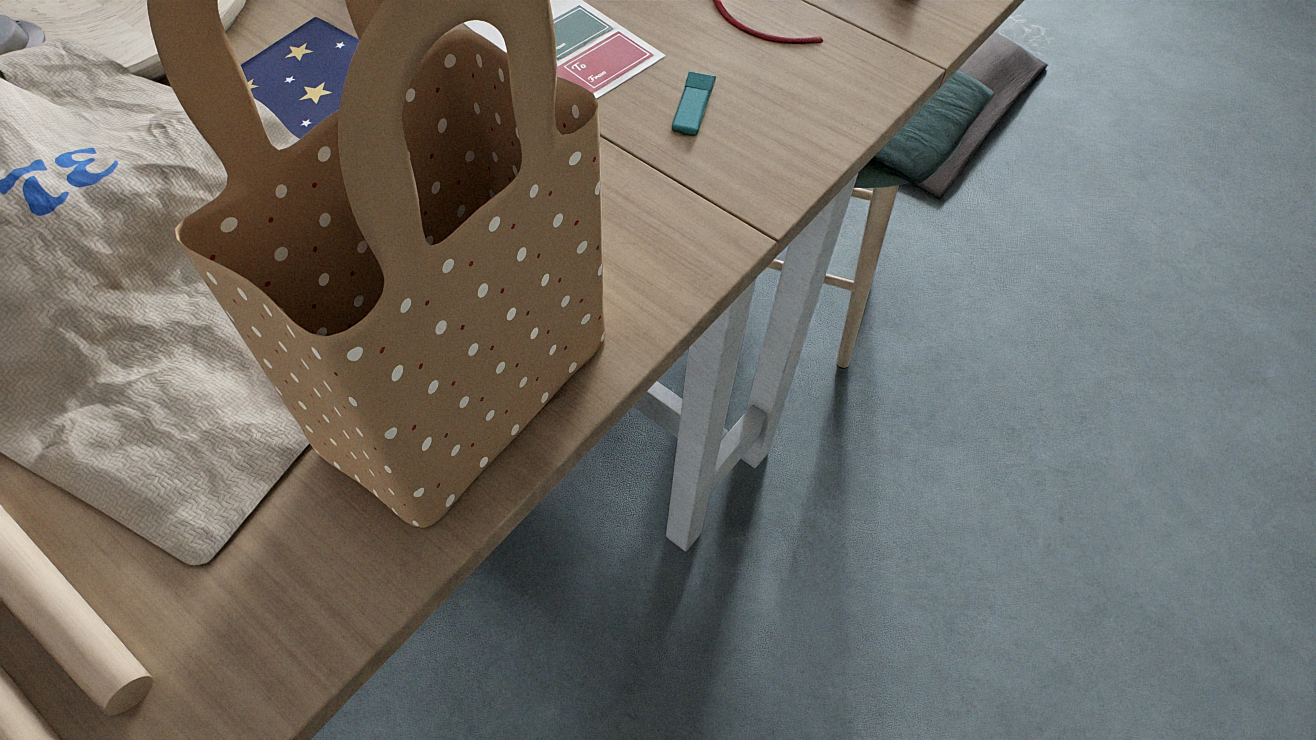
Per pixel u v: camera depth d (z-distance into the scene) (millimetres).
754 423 1203
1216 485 1367
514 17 321
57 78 642
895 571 1271
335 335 332
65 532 491
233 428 519
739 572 1261
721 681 1176
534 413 533
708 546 1281
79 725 437
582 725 1139
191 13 317
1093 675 1199
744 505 1319
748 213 644
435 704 1147
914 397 1437
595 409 547
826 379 1450
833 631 1219
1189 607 1257
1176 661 1213
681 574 1256
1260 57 1972
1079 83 1898
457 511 507
